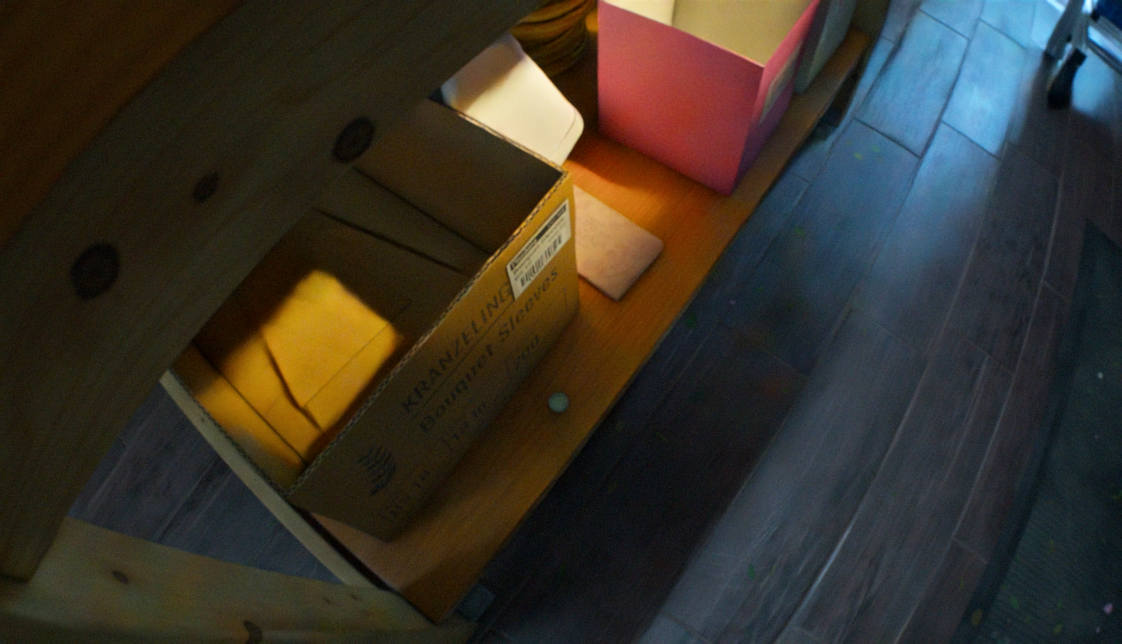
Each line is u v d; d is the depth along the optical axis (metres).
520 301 0.542
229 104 0.118
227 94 0.116
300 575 0.821
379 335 0.680
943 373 0.925
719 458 0.885
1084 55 1.041
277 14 0.114
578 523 0.853
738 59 0.577
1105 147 1.153
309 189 0.157
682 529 0.845
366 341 0.676
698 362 0.946
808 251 1.022
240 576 0.289
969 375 0.921
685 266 0.727
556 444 0.645
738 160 0.701
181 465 0.888
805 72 0.804
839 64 0.874
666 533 0.844
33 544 0.115
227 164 0.127
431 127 0.568
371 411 0.421
